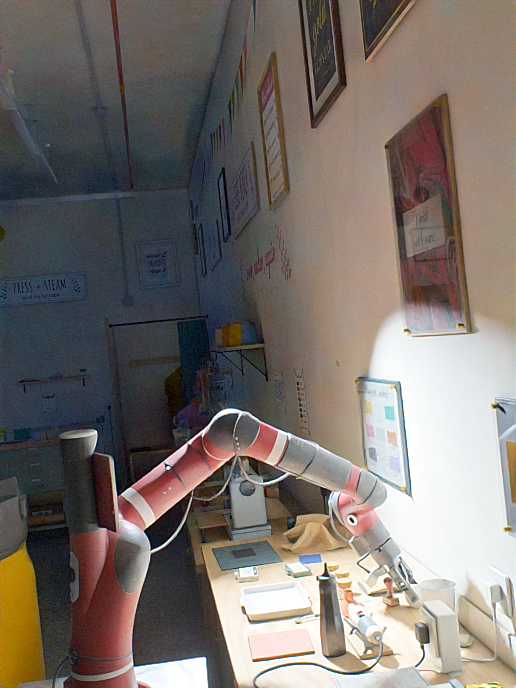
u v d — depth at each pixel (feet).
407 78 6.428
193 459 6.813
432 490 6.845
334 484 6.560
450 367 6.144
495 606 5.579
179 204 32.960
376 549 7.037
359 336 8.693
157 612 16.506
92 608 5.584
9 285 31.935
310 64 9.484
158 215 32.838
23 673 9.056
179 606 16.747
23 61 17.630
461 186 5.590
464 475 6.085
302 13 9.590
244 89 15.070
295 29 10.263
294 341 12.591
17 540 9.284
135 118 22.752
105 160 27.253
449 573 6.636
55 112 21.459
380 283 7.727
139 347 32.680
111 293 32.547
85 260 32.417
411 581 7.091
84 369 31.968
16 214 32.063
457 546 6.388
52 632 15.940
